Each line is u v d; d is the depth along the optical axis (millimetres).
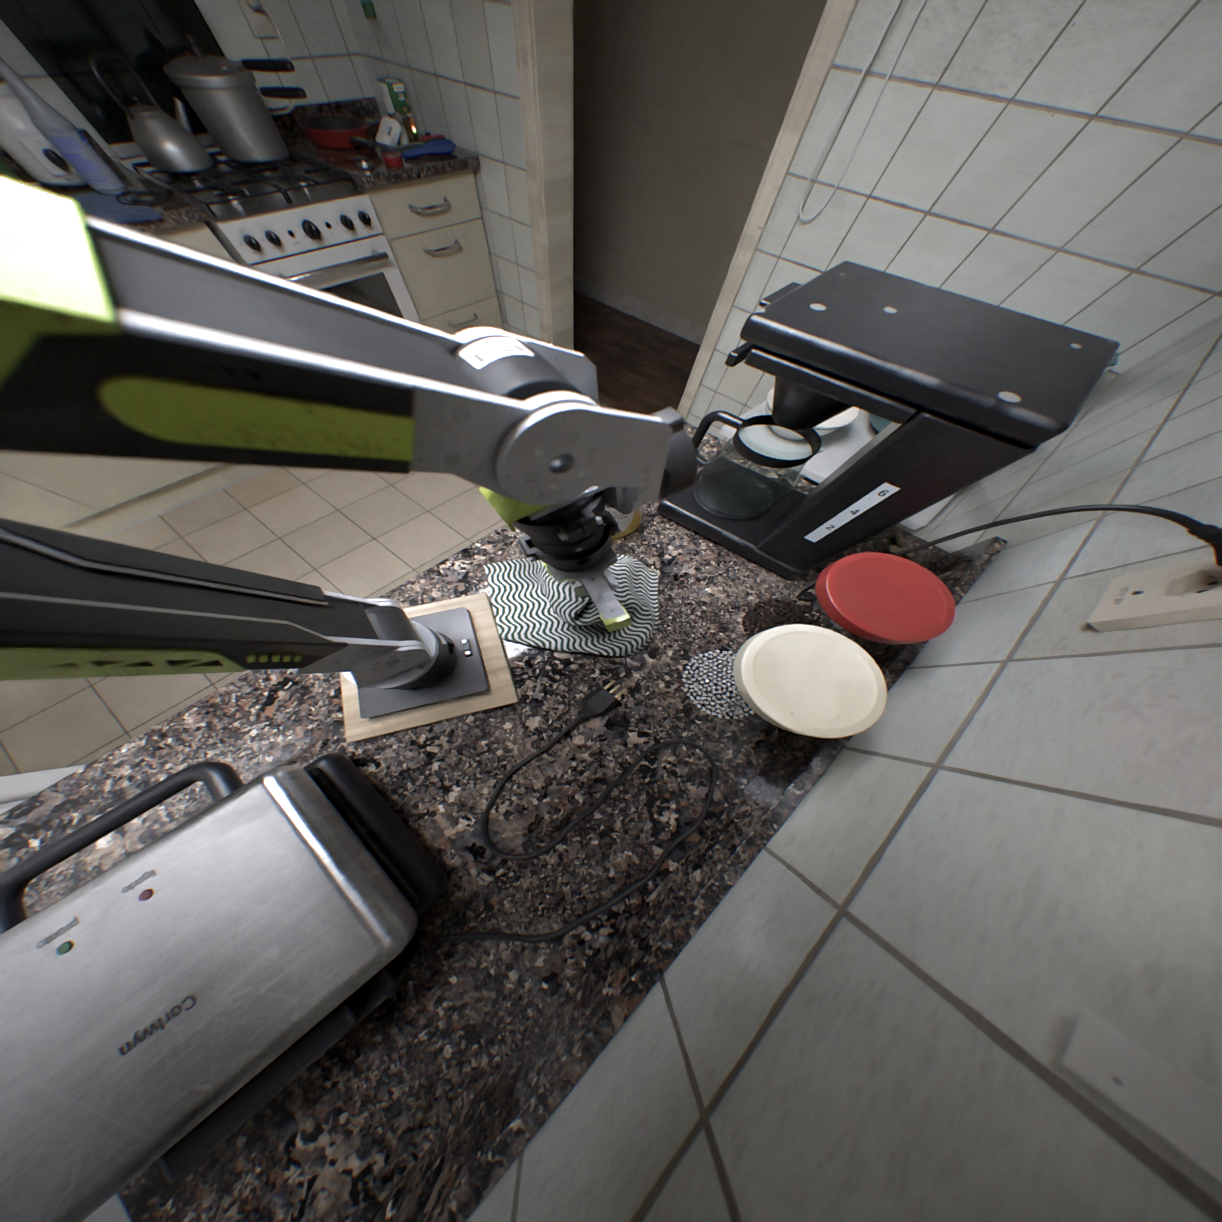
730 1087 179
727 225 1752
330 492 1622
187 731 375
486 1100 257
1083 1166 106
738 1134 163
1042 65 573
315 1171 251
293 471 1670
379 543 1509
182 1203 243
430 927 312
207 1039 210
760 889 269
